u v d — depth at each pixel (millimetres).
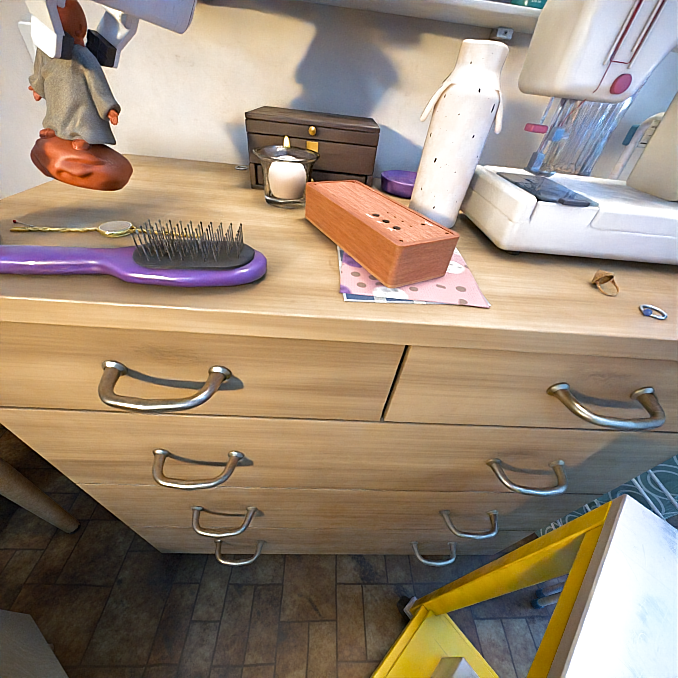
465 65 290
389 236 242
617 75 252
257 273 237
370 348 259
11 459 919
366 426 346
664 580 203
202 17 431
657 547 219
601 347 247
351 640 691
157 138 530
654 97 500
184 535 630
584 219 303
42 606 684
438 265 267
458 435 363
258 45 451
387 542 690
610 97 265
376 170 570
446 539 681
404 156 555
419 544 707
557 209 296
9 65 461
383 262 251
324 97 495
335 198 306
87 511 835
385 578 784
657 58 245
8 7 420
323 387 295
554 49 261
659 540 222
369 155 407
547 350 249
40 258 216
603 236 316
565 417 339
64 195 353
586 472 443
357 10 428
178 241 232
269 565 782
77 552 764
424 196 365
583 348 248
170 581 739
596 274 298
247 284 245
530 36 449
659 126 342
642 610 190
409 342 240
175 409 244
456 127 311
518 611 757
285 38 447
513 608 761
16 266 215
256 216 358
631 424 270
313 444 373
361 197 317
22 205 321
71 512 829
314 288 249
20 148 536
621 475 453
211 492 473
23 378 280
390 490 480
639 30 234
